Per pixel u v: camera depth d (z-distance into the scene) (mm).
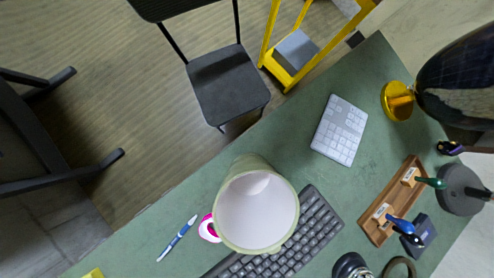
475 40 132
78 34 891
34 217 577
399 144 274
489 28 130
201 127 954
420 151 282
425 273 260
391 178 266
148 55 946
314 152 249
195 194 220
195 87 528
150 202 875
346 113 255
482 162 355
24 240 530
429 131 290
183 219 215
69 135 836
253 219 158
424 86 179
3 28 837
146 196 875
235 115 538
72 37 884
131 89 915
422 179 228
